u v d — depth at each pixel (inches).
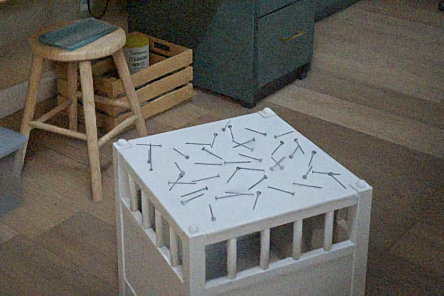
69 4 124.59
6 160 106.95
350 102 121.04
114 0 131.78
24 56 120.08
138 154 73.12
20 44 119.02
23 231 91.74
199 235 61.38
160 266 68.68
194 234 61.38
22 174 103.51
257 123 78.31
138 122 104.60
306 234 77.03
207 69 122.45
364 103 120.63
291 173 69.50
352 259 68.88
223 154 72.80
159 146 74.43
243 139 75.35
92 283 82.97
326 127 113.77
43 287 82.54
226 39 118.38
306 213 65.05
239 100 122.52
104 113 116.60
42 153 108.51
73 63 105.50
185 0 121.66
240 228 62.83
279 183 68.03
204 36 121.07
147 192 68.44
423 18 154.41
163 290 68.91
